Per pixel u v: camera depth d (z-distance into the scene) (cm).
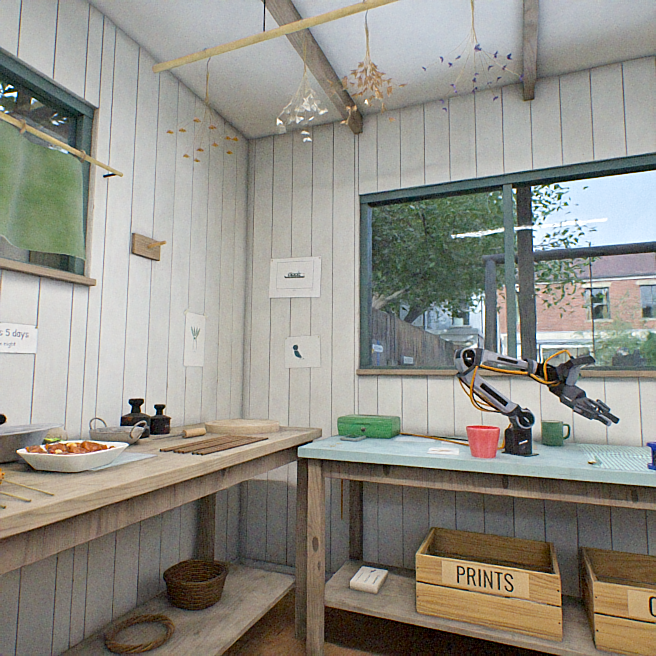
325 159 245.3
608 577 182.1
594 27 177.0
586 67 200.1
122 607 172.9
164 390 196.4
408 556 211.4
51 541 88.2
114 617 169.4
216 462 129.3
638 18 172.4
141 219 187.1
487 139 214.5
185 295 210.5
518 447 159.6
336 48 189.6
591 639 148.7
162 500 115.5
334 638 186.3
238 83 213.1
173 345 202.3
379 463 161.5
